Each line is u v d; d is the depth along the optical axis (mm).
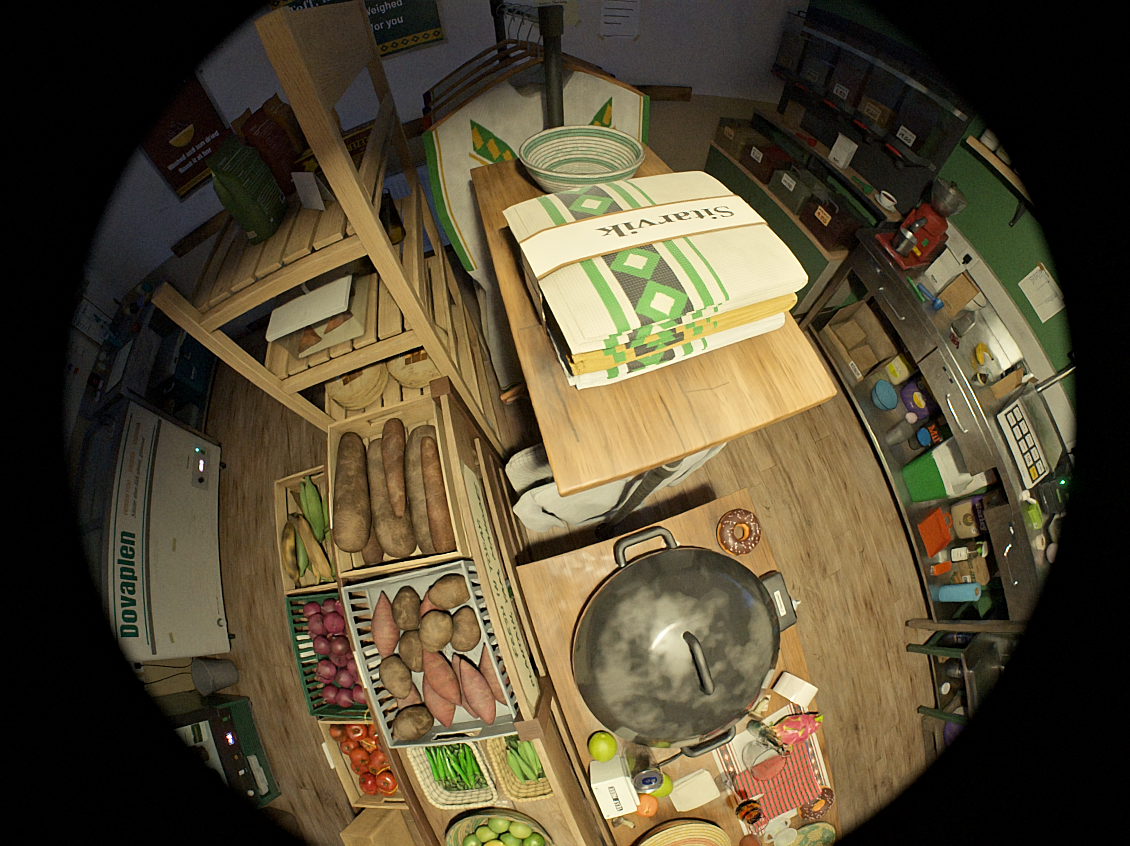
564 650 636
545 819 468
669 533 678
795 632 617
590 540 1500
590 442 293
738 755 504
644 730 467
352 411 931
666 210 286
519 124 503
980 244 837
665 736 459
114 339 1006
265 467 1641
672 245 267
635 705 481
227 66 645
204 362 1696
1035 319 663
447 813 464
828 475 1566
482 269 795
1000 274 784
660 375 316
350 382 880
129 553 731
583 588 690
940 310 933
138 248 1027
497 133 506
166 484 1074
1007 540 638
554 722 1067
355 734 606
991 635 741
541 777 514
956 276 871
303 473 897
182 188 971
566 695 594
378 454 751
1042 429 589
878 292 1133
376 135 478
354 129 535
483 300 1022
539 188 441
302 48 191
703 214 284
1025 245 610
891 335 1460
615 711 487
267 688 1122
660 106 1628
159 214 984
